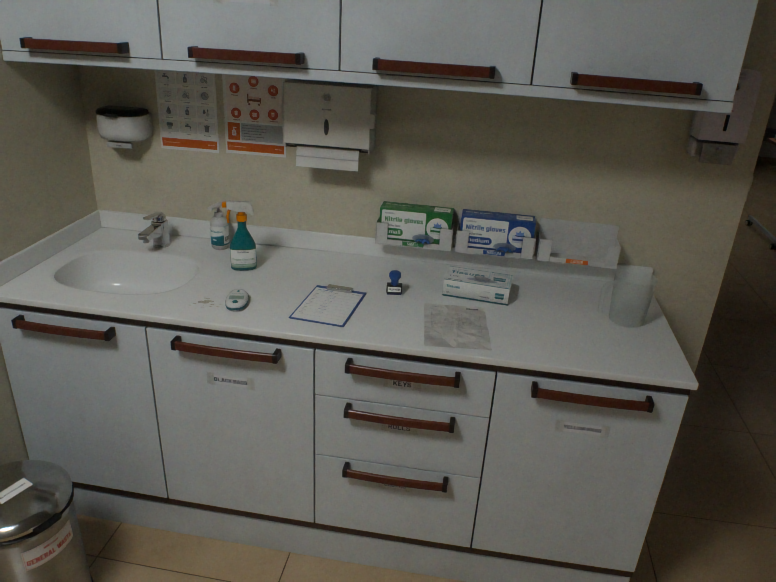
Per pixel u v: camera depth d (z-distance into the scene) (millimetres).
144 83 2097
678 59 1505
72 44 1679
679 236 2028
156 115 2136
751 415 2937
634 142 1932
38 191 1991
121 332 1802
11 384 1954
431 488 1808
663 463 1698
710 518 2322
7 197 1859
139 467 2012
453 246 2154
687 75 1516
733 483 2503
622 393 1630
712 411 2952
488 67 1547
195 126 2129
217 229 2160
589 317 1870
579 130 1943
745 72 1714
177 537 2120
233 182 2193
